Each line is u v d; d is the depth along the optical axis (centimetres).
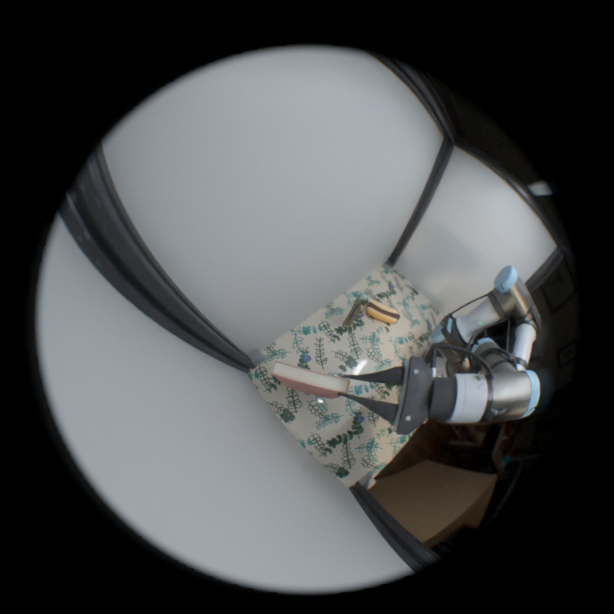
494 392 6.8
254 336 39.3
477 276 36.8
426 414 12.0
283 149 10.0
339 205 22.8
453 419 9.6
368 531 7.3
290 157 11.3
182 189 7.5
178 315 13.9
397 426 14.2
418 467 75.2
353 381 46.2
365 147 13.4
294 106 5.1
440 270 52.2
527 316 9.0
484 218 22.1
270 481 10.7
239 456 10.9
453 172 20.7
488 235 24.2
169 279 12.7
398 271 73.0
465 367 27.6
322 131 9.3
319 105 5.5
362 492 23.2
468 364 26.9
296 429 38.3
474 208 23.4
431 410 11.7
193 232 11.9
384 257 64.1
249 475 9.2
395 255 66.5
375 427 39.0
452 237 38.9
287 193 15.7
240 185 11.3
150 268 8.5
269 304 33.3
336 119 7.9
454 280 48.0
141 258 7.1
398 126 9.5
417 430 100.6
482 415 7.0
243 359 35.3
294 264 28.7
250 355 44.4
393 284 67.8
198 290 17.9
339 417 40.6
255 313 32.1
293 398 42.8
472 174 14.9
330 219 24.6
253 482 8.6
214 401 15.4
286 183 14.3
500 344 65.0
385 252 59.6
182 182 7.0
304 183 15.6
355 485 28.5
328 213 23.1
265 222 17.5
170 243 10.6
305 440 36.8
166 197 6.9
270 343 50.3
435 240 46.6
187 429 7.7
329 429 38.7
